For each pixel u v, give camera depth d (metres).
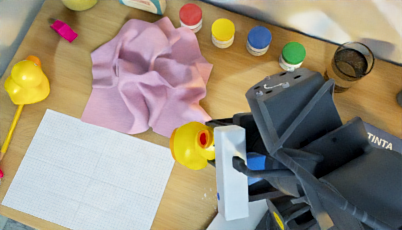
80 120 0.665
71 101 0.677
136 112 0.645
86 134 0.659
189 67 0.643
